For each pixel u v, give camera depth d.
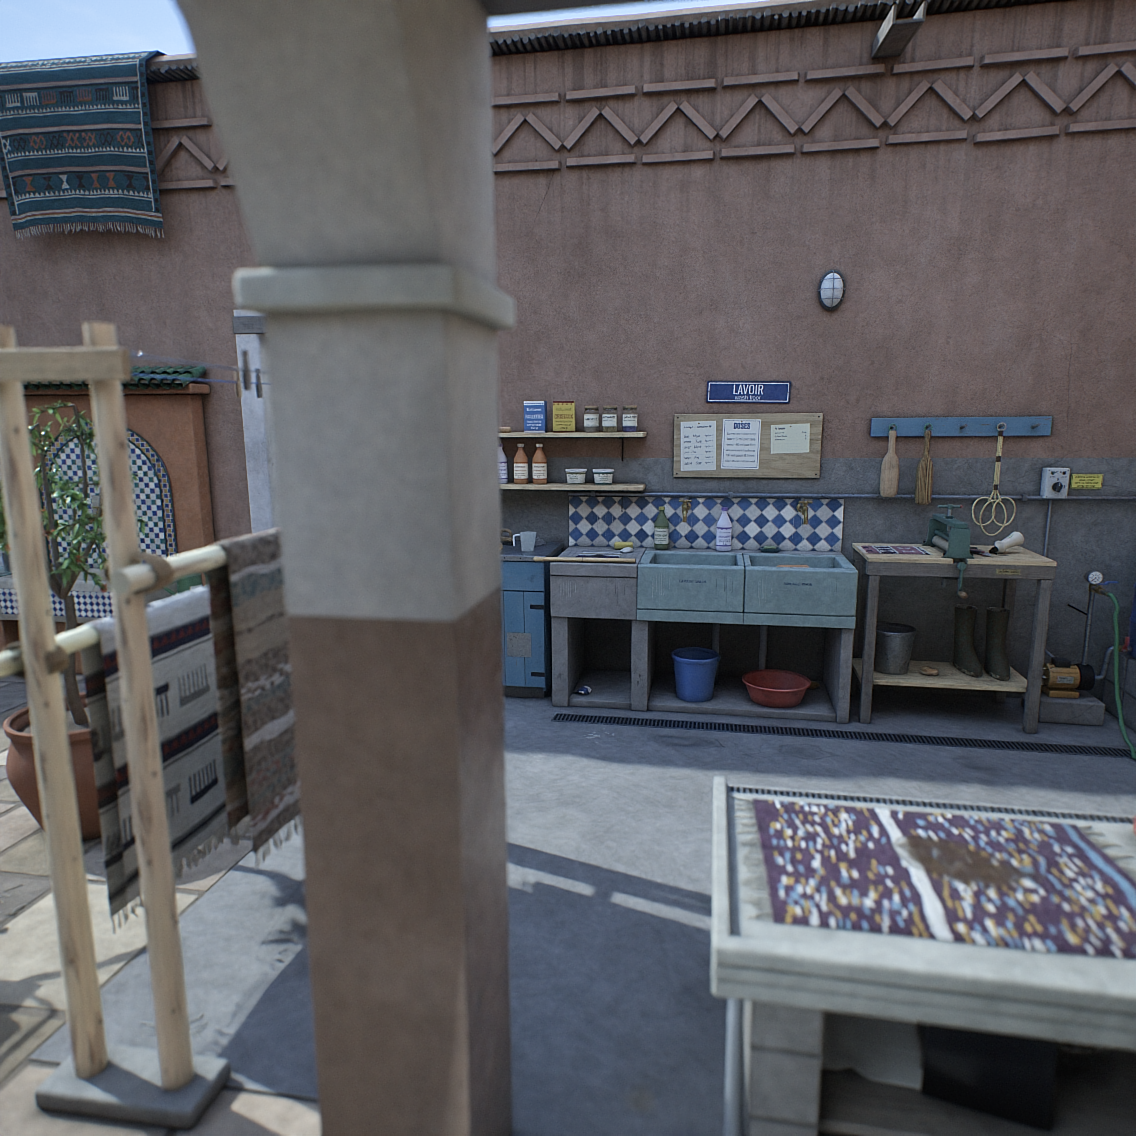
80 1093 1.883
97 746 2.049
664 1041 2.081
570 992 2.257
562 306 4.659
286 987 2.288
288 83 1.099
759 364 4.525
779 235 4.389
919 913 1.702
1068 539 4.408
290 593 1.359
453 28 1.239
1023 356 4.284
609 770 3.671
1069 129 4.048
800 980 1.526
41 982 2.327
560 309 4.664
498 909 1.650
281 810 2.157
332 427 1.292
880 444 4.488
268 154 1.158
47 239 5.153
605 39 4.372
